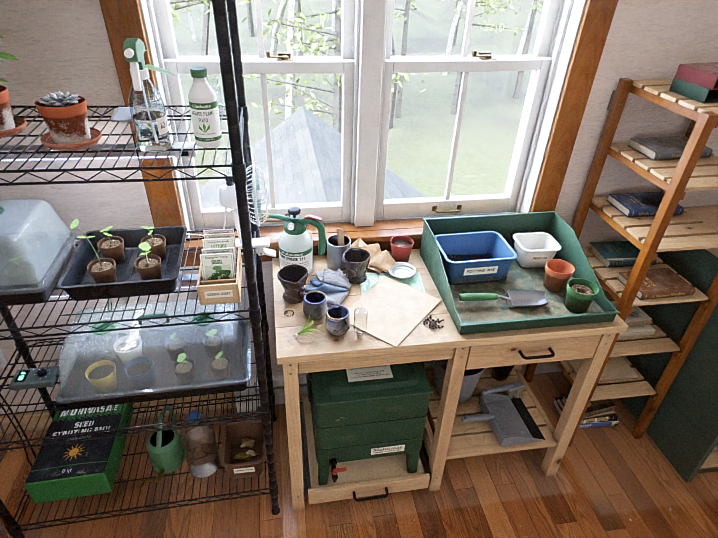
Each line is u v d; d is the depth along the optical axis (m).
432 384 2.114
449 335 1.485
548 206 1.888
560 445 1.896
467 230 1.822
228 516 1.833
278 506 1.833
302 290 1.572
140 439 2.092
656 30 1.597
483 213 1.987
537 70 1.681
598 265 1.899
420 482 1.853
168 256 1.489
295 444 1.639
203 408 2.200
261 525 1.809
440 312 1.573
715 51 1.670
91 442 1.755
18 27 1.320
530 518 1.864
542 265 1.786
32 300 1.279
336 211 1.857
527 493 1.944
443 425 1.712
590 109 1.711
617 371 2.094
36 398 2.035
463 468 2.022
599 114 1.727
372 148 1.692
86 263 1.425
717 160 1.644
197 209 1.763
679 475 2.038
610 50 1.607
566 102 1.663
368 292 1.639
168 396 1.547
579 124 1.716
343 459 1.740
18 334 1.721
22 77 1.385
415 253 1.857
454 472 2.006
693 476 1.992
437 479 1.895
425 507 1.882
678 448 2.032
